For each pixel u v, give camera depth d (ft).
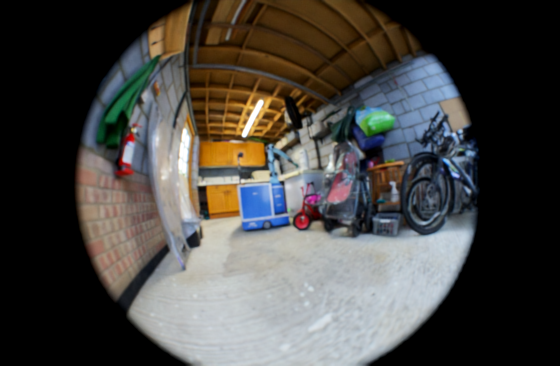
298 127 5.883
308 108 7.522
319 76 4.319
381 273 1.103
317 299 1.116
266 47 2.764
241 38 2.030
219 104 5.807
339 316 0.658
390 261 1.254
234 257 2.731
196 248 3.030
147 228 1.565
